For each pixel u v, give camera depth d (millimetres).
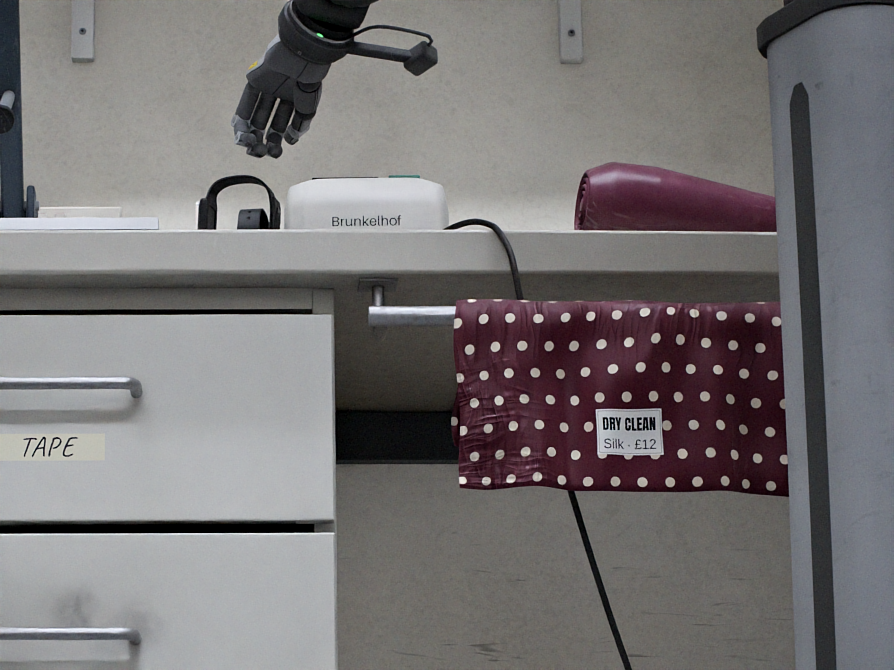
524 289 2112
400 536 2636
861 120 1380
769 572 2638
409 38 2731
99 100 2711
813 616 1380
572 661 2618
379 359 2359
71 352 2069
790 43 1432
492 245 2067
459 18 2736
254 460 2057
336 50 2121
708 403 1984
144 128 2707
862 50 1387
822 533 1376
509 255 2053
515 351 1987
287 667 2029
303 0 2102
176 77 2717
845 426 1363
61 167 2697
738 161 2715
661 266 2067
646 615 2628
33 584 2036
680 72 2731
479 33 2734
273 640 2032
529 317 1991
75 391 2064
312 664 2029
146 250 2060
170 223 2689
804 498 1395
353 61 2725
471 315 1991
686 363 1996
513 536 2639
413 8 2737
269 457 2058
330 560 2044
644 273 2067
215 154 2703
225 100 2714
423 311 2002
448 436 2580
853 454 1357
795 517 1403
